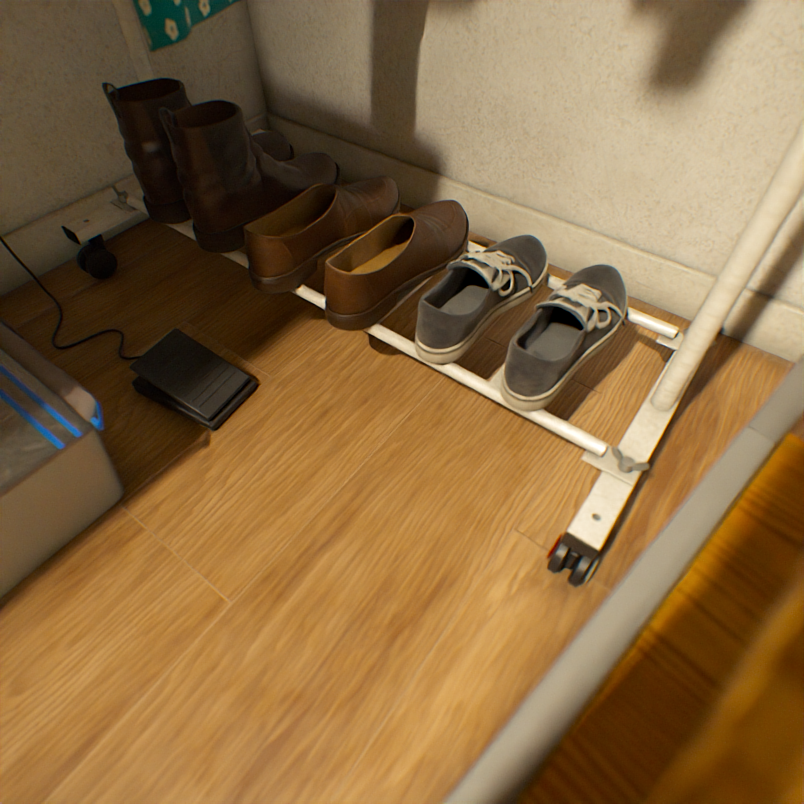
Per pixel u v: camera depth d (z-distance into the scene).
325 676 0.527
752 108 0.648
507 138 0.862
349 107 1.015
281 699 0.514
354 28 0.905
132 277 0.921
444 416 0.731
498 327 0.844
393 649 0.543
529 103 0.806
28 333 0.833
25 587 0.582
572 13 0.700
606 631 0.309
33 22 0.766
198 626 0.557
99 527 0.627
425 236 0.700
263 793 0.468
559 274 0.929
